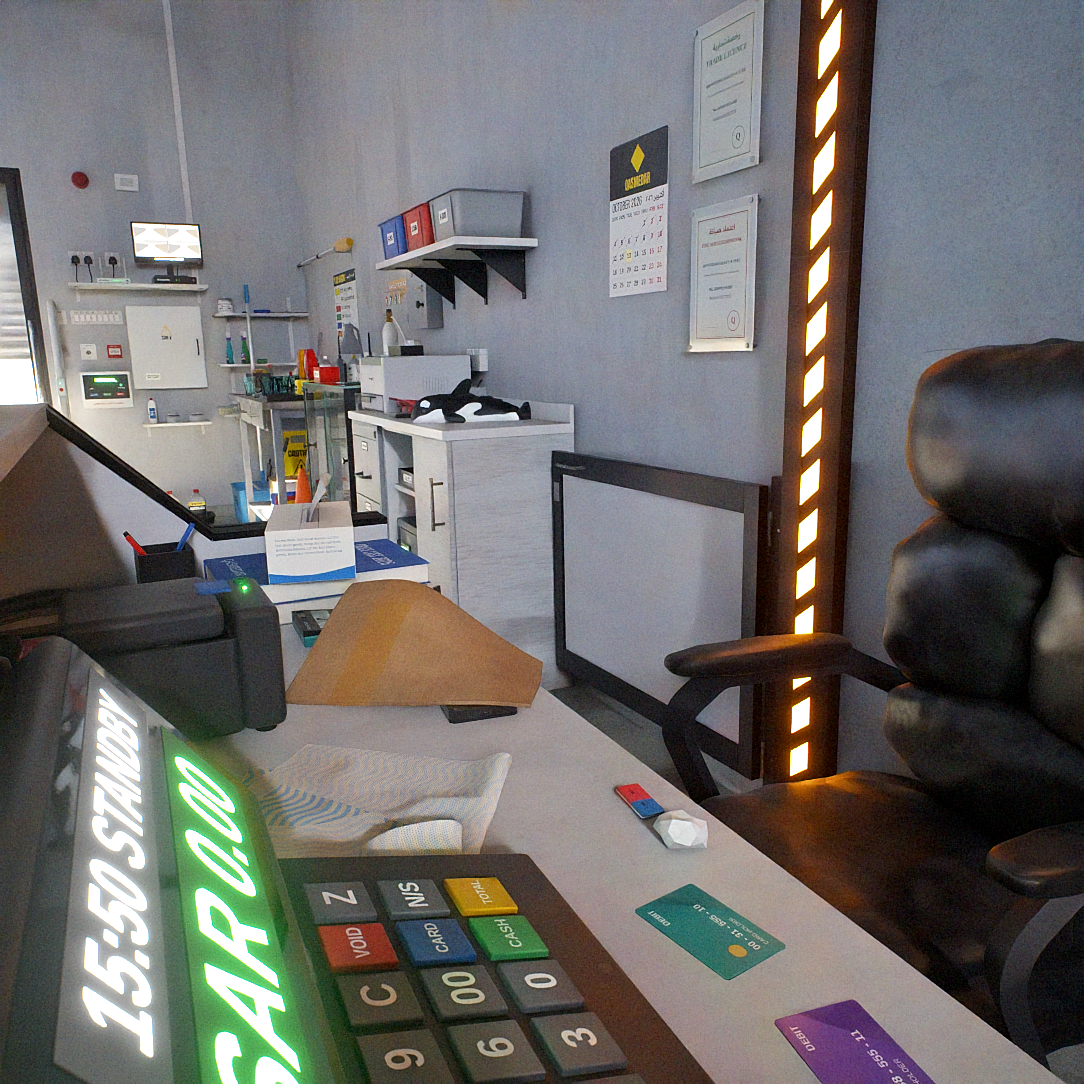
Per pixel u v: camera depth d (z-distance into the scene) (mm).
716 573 2235
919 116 1612
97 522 1367
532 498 2914
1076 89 1361
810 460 1913
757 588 2100
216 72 6095
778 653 1354
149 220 6079
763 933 588
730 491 2139
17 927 245
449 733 906
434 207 3135
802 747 2032
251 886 412
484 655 1061
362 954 469
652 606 2501
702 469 2344
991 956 829
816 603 1934
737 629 2189
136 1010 256
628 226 2526
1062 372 1072
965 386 1197
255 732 921
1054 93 1391
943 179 1580
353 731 917
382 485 3513
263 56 6196
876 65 1686
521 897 569
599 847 694
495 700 940
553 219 2949
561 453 2835
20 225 5789
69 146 5822
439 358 3540
